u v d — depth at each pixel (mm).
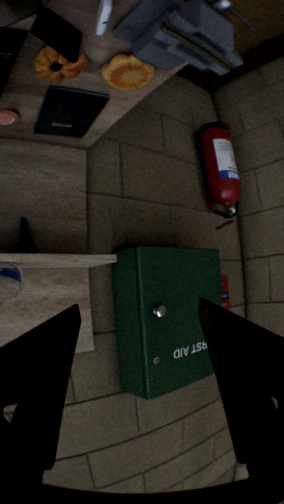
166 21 243
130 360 764
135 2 276
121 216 910
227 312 102
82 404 719
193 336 822
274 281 1153
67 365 102
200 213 1157
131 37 358
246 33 983
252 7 757
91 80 494
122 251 806
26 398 65
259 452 55
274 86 1070
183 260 839
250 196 1270
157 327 743
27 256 525
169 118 1143
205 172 1230
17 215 679
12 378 60
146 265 751
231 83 1304
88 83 504
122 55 400
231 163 1078
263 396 82
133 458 776
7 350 78
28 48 351
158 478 817
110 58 428
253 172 1249
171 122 1146
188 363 795
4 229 652
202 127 1131
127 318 779
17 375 63
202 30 248
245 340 80
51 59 368
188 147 1185
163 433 876
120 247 891
